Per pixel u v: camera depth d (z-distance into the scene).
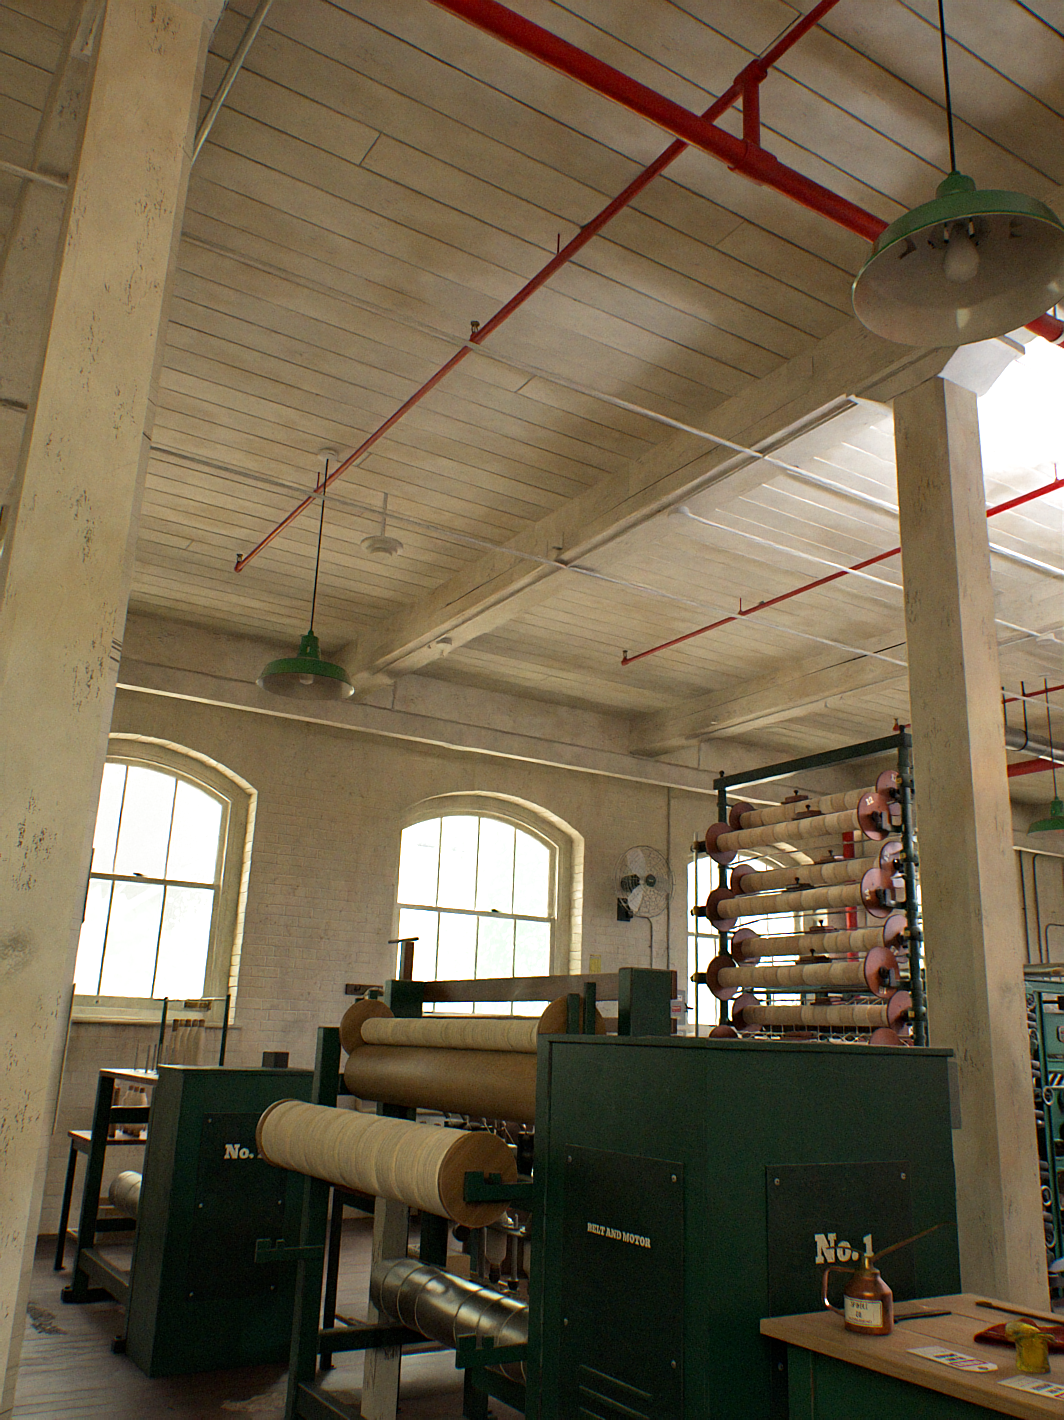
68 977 2.235
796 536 6.667
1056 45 3.368
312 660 5.395
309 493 5.640
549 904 10.112
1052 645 8.284
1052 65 3.436
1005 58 3.419
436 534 6.816
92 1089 7.563
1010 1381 1.793
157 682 7.693
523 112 3.682
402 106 3.678
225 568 7.434
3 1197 2.087
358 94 3.636
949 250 2.485
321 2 3.315
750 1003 7.114
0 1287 2.054
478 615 7.205
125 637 8.271
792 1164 2.342
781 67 3.478
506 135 3.779
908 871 6.009
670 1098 2.355
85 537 2.428
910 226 2.339
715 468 5.286
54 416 2.448
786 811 7.039
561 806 10.059
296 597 7.891
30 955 2.197
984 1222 3.498
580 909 9.965
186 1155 4.619
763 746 11.367
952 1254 2.529
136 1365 4.531
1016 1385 1.772
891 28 3.332
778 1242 2.275
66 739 2.318
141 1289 4.649
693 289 4.517
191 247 4.378
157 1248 4.571
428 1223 3.950
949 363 4.232
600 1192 2.483
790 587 7.412
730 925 6.947
